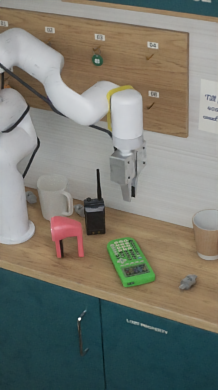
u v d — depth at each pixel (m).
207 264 2.124
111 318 2.095
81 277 2.104
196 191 2.198
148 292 2.039
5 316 2.313
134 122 1.827
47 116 2.313
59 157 2.375
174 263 2.135
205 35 1.933
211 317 1.945
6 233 2.241
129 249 2.163
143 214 2.335
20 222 2.230
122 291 2.047
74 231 2.122
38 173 2.451
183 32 1.947
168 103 2.069
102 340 2.169
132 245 2.176
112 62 2.085
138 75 2.067
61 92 1.816
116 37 2.038
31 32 2.158
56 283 2.123
